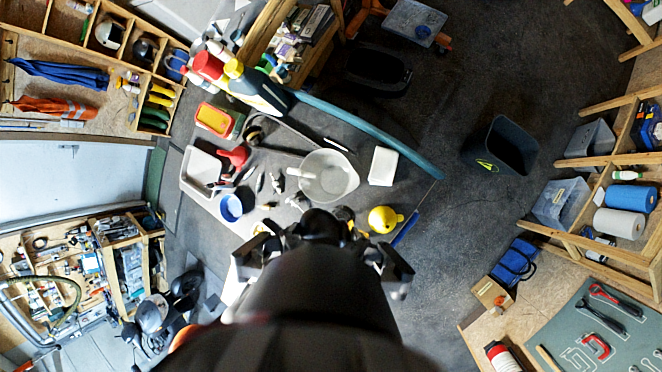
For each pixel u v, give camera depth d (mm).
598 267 363
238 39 454
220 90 505
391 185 435
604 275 325
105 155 1317
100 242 1314
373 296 58
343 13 670
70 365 1187
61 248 1111
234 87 317
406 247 1284
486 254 1082
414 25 644
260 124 506
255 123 509
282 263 74
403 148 377
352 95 1018
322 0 830
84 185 1236
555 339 473
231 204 611
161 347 1957
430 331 1408
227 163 582
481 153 719
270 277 66
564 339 424
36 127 489
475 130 877
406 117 1016
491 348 761
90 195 1359
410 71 828
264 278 69
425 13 584
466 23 598
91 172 1252
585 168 507
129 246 1911
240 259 118
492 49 609
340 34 822
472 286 1181
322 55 943
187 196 1827
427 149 1039
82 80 601
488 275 1112
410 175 427
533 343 589
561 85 462
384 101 1025
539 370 472
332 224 191
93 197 1408
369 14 798
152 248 2404
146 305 1467
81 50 442
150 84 1204
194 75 391
